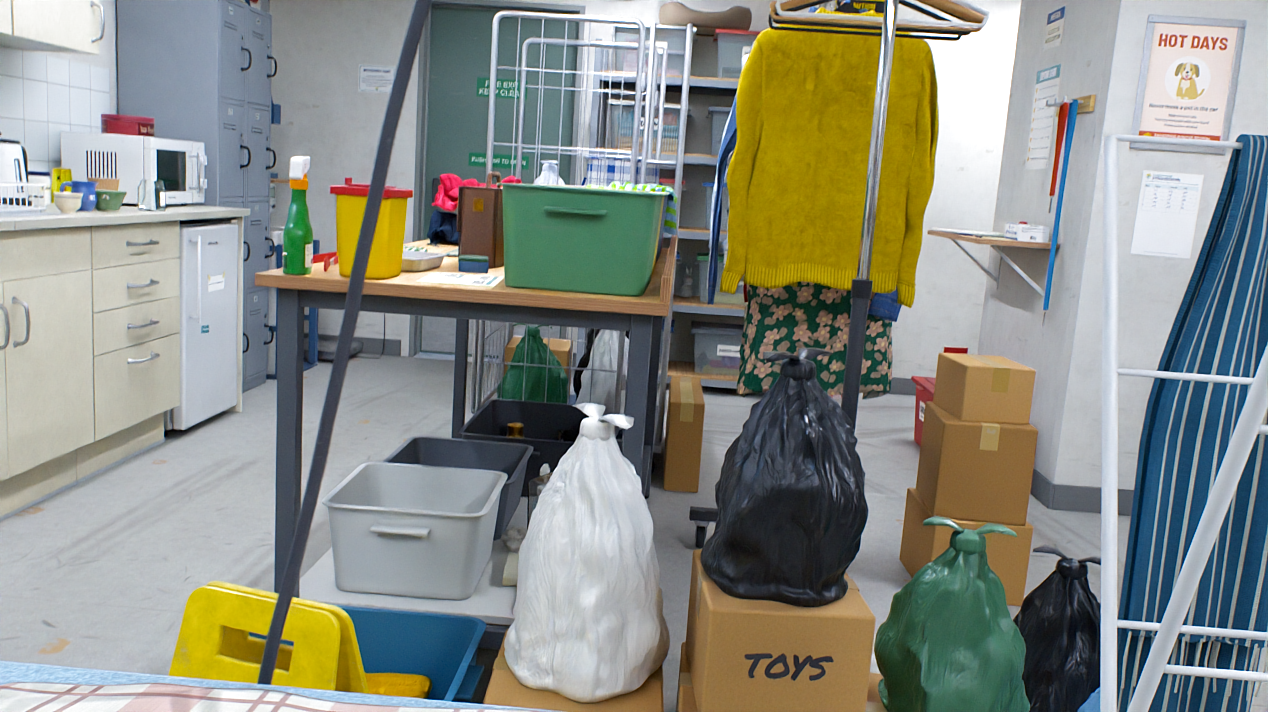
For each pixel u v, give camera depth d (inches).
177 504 133.57
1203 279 40.56
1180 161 149.98
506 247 80.39
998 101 234.09
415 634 80.99
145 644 95.03
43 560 112.62
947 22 79.52
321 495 141.20
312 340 230.67
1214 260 39.33
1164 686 42.65
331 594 87.59
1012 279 185.25
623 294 80.24
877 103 76.72
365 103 241.45
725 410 214.07
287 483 82.91
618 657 69.35
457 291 78.14
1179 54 147.52
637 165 153.51
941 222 238.98
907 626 70.58
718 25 218.40
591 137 221.14
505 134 245.04
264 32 195.72
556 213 79.20
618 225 79.07
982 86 233.75
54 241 125.73
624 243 79.33
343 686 49.33
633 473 72.23
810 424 66.60
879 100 76.60
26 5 134.64
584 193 78.72
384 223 78.99
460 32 241.85
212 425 173.97
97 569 111.21
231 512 131.97
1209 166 149.88
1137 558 41.33
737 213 101.34
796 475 65.92
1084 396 156.07
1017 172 186.99
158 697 17.88
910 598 71.58
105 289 137.75
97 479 141.43
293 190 78.94
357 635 81.22
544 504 70.93
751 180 101.00
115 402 142.38
